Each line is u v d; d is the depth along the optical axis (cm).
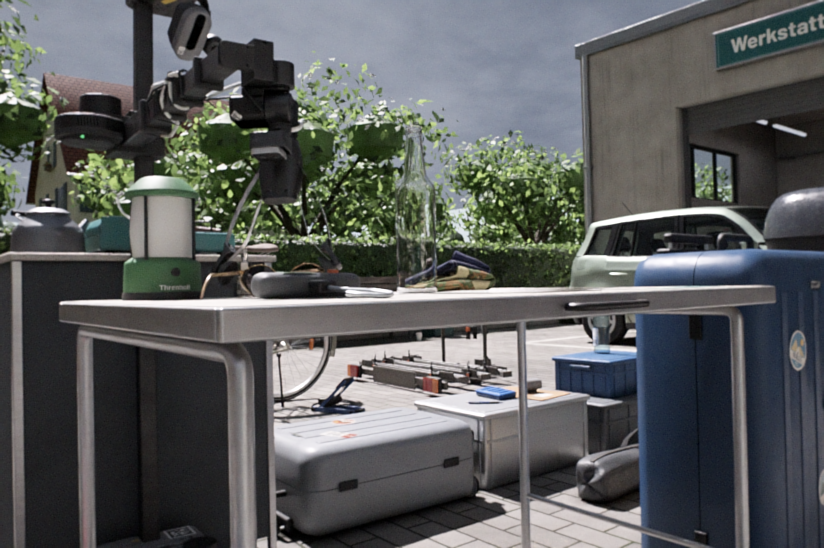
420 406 257.7
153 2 149.5
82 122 131.3
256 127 105.2
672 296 94.3
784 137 1533.5
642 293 89.7
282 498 197.3
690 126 1005.6
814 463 138.7
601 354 309.7
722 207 673.4
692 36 974.9
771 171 1534.3
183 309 59.5
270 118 100.1
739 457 116.1
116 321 76.4
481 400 259.4
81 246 153.3
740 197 1436.1
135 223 96.3
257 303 61.4
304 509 187.3
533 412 247.3
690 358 137.0
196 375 163.0
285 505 195.7
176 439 159.5
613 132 1081.9
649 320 144.3
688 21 976.5
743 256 130.6
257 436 172.4
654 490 143.3
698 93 968.4
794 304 134.8
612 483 213.1
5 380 148.3
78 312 91.2
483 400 259.3
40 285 142.5
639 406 147.0
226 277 98.4
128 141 138.4
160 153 148.7
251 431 56.6
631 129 1055.9
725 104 960.5
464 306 69.4
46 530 141.5
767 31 881.6
